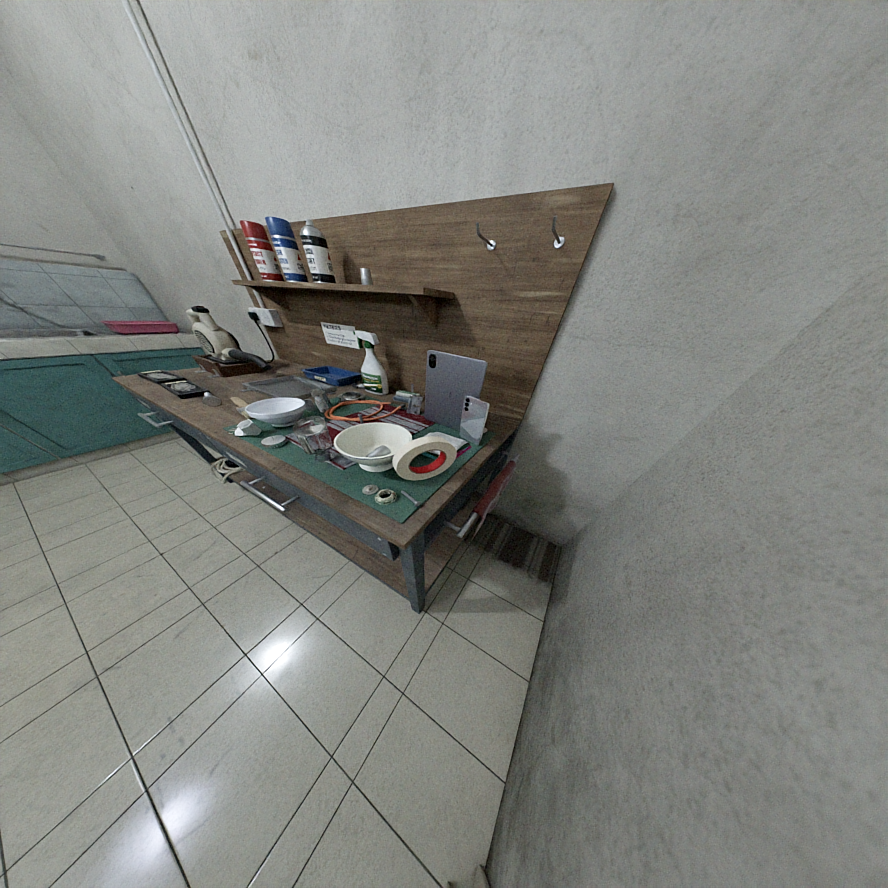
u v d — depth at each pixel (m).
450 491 0.456
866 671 0.180
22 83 0.990
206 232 1.001
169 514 1.159
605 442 0.713
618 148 0.391
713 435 0.493
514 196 0.472
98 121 0.913
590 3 0.331
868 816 0.152
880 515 0.214
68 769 0.537
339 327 0.938
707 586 0.335
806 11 0.274
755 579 0.282
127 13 0.594
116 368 1.362
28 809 0.494
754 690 0.233
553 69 0.376
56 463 1.352
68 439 1.340
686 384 0.536
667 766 0.269
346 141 0.566
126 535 1.047
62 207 1.306
